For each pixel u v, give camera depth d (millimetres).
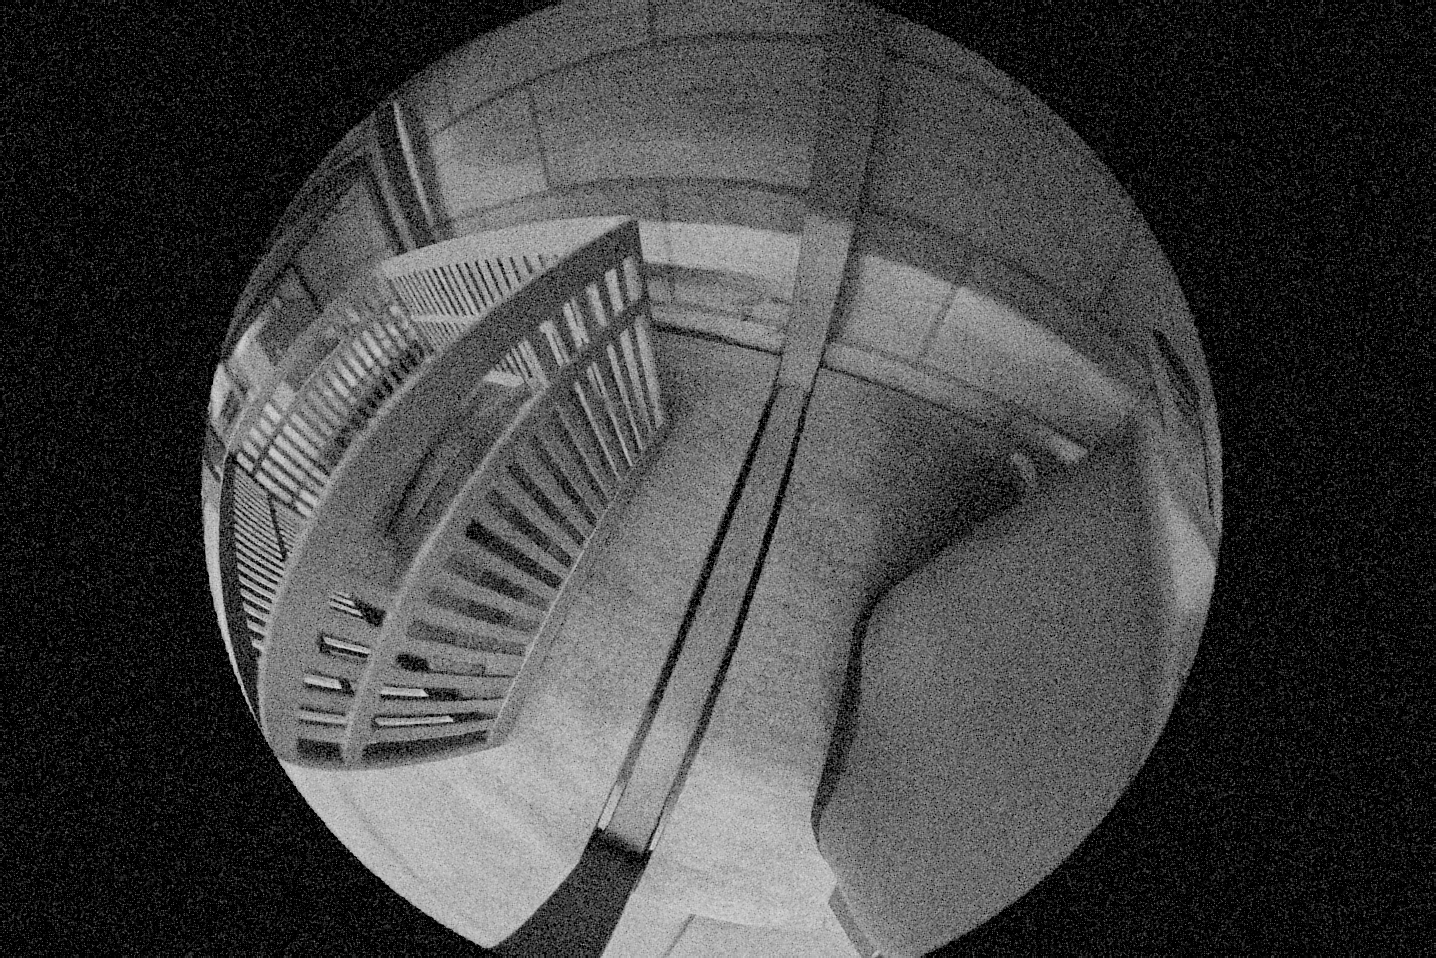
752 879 157
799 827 183
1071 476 79
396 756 99
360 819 177
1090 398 294
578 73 181
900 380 458
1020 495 330
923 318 360
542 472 194
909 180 226
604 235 157
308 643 59
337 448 315
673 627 275
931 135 170
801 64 150
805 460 362
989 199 196
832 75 122
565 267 143
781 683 249
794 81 171
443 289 291
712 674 271
